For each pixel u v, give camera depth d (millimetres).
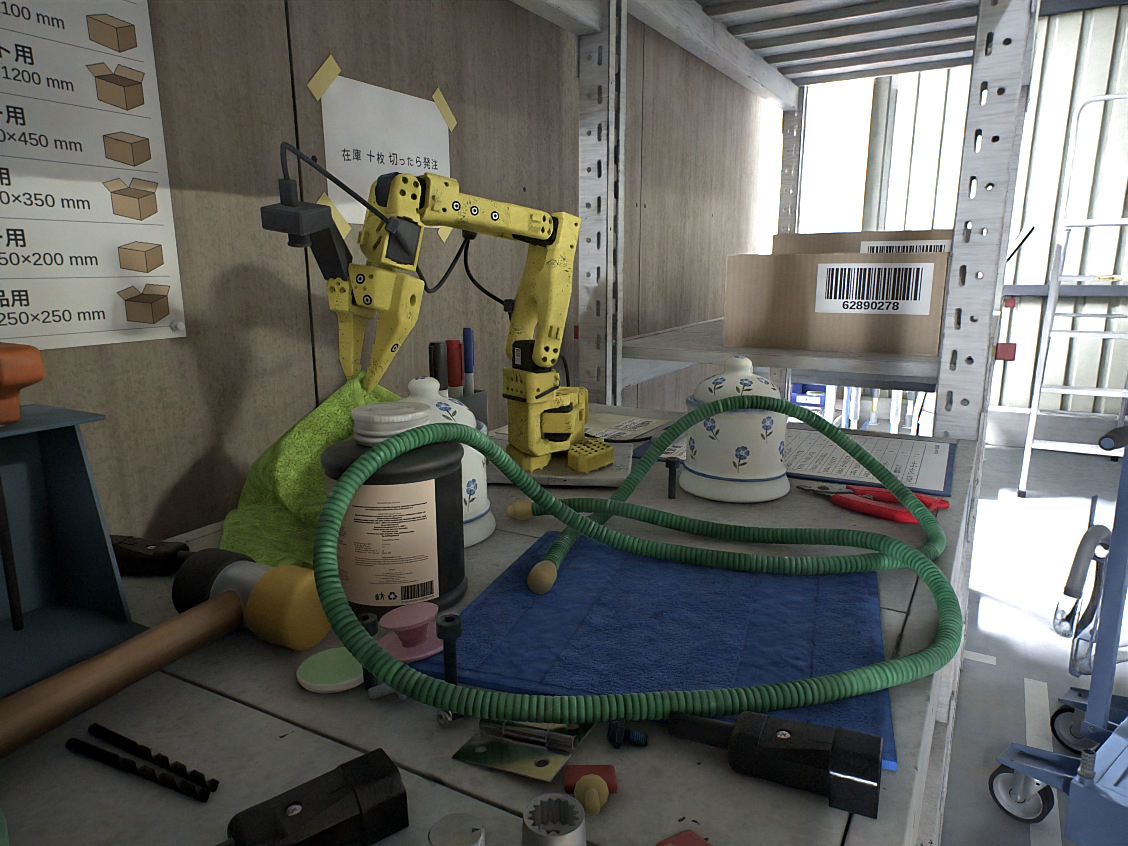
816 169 4799
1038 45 4280
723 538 606
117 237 623
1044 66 4297
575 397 792
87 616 481
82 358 610
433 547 477
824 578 526
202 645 422
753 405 677
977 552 2943
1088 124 4235
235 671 421
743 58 1622
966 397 939
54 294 587
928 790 894
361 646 374
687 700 362
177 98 657
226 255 710
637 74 1412
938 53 1730
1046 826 1543
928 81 4558
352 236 842
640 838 299
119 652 384
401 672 366
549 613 475
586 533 564
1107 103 4195
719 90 1793
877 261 1086
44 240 578
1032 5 839
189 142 669
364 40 831
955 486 752
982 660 2160
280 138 750
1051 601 2530
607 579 525
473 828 276
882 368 1036
